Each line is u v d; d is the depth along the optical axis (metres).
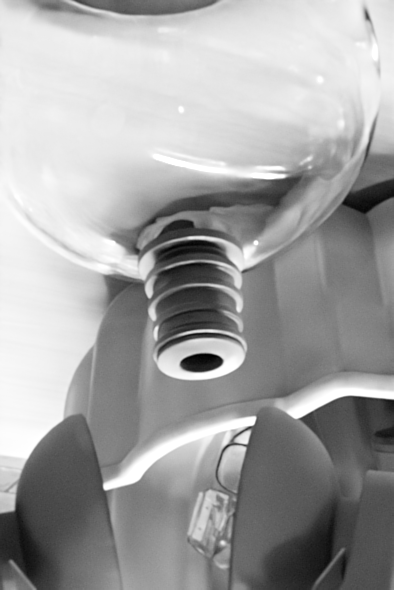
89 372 0.533
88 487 0.211
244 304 0.471
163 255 0.327
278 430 0.219
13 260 0.529
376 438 0.501
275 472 0.213
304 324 0.456
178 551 0.628
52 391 0.623
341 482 0.533
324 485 0.218
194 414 0.452
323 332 0.447
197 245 0.325
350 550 0.206
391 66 0.450
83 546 0.209
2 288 0.546
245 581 0.208
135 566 0.613
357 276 0.463
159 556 0.623
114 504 0.603
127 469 0.464
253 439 0.216
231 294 0.323
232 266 0.325
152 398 0.473
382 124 0.476
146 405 0.477
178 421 0.448
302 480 0.214
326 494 0.218
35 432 0.658
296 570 0.211
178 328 0.314
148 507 0.628
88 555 0.209
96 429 0.490
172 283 0.320
